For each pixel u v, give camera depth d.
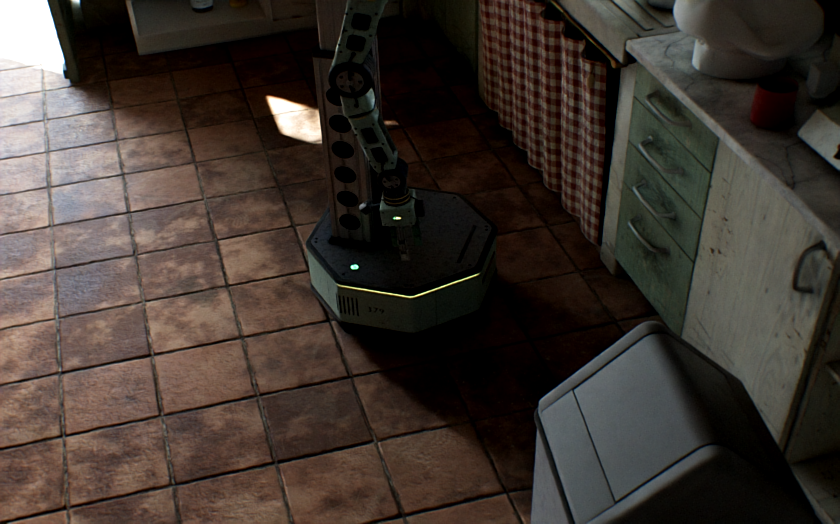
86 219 3.571
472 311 2.954
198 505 2.574
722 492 1.629
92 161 3.864
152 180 3.741
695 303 2.668
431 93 4.136
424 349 2.974
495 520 2.493
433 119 3.978
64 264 3.375
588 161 3.071
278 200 3.601
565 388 1.916
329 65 2.593
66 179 3.776
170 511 2.564
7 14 4.939
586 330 3.003
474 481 2.590
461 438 2.703
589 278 3.186
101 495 2.614
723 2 2.334
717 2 2.333
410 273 2.858
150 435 2.766
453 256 2.908
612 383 1.830
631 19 2.744
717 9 2.327
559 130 3.302
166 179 3.742
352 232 2.944
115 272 3.329
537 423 1.956
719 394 1.797
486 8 3.625
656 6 2.774
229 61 4.443
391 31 4.590
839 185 2.088
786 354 2.299
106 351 3.036
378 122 2.490
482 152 3.776
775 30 2.362
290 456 2.684
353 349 2.989
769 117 2.247
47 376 2.970
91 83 4.351
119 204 3.631
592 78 2.811
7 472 2.690
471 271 2.854
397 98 4.119
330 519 2.520
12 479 2.671
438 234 2.992
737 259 2.412
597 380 1.862
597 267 3.231
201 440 2.743
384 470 2.634
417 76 4.253
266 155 3.841
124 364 2.989
